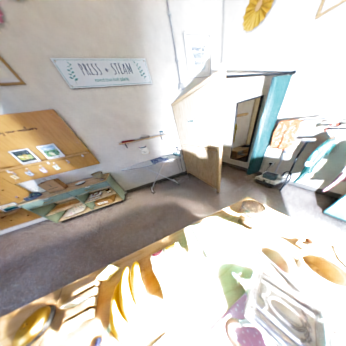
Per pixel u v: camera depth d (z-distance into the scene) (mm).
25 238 1634
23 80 1112
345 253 360
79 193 1630
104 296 365
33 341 300
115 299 317
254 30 1270
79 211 1825
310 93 1137
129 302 297
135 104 1592
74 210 1824
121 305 295
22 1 909
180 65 1558
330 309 270
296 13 993
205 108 1171
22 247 1485
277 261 371
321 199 1362
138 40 1276
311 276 309
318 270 334
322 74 1026
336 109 1049
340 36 877
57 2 969
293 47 1094
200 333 270
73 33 1083
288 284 286
